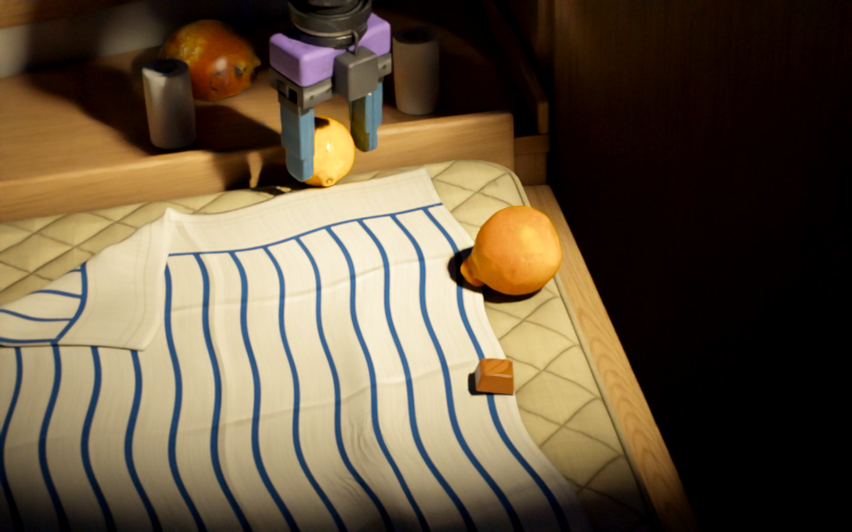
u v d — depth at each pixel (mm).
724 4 1679
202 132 1687
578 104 1711
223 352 1333
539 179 1678
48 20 1809
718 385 1913
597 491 1187
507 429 1234
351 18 1429
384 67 1497
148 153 1653
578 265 1547
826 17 1702
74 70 1820
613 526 1152
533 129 1665
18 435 1252
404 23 1890
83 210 1573
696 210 1793
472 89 1745
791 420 1953
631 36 1682
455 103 1719
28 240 1503
